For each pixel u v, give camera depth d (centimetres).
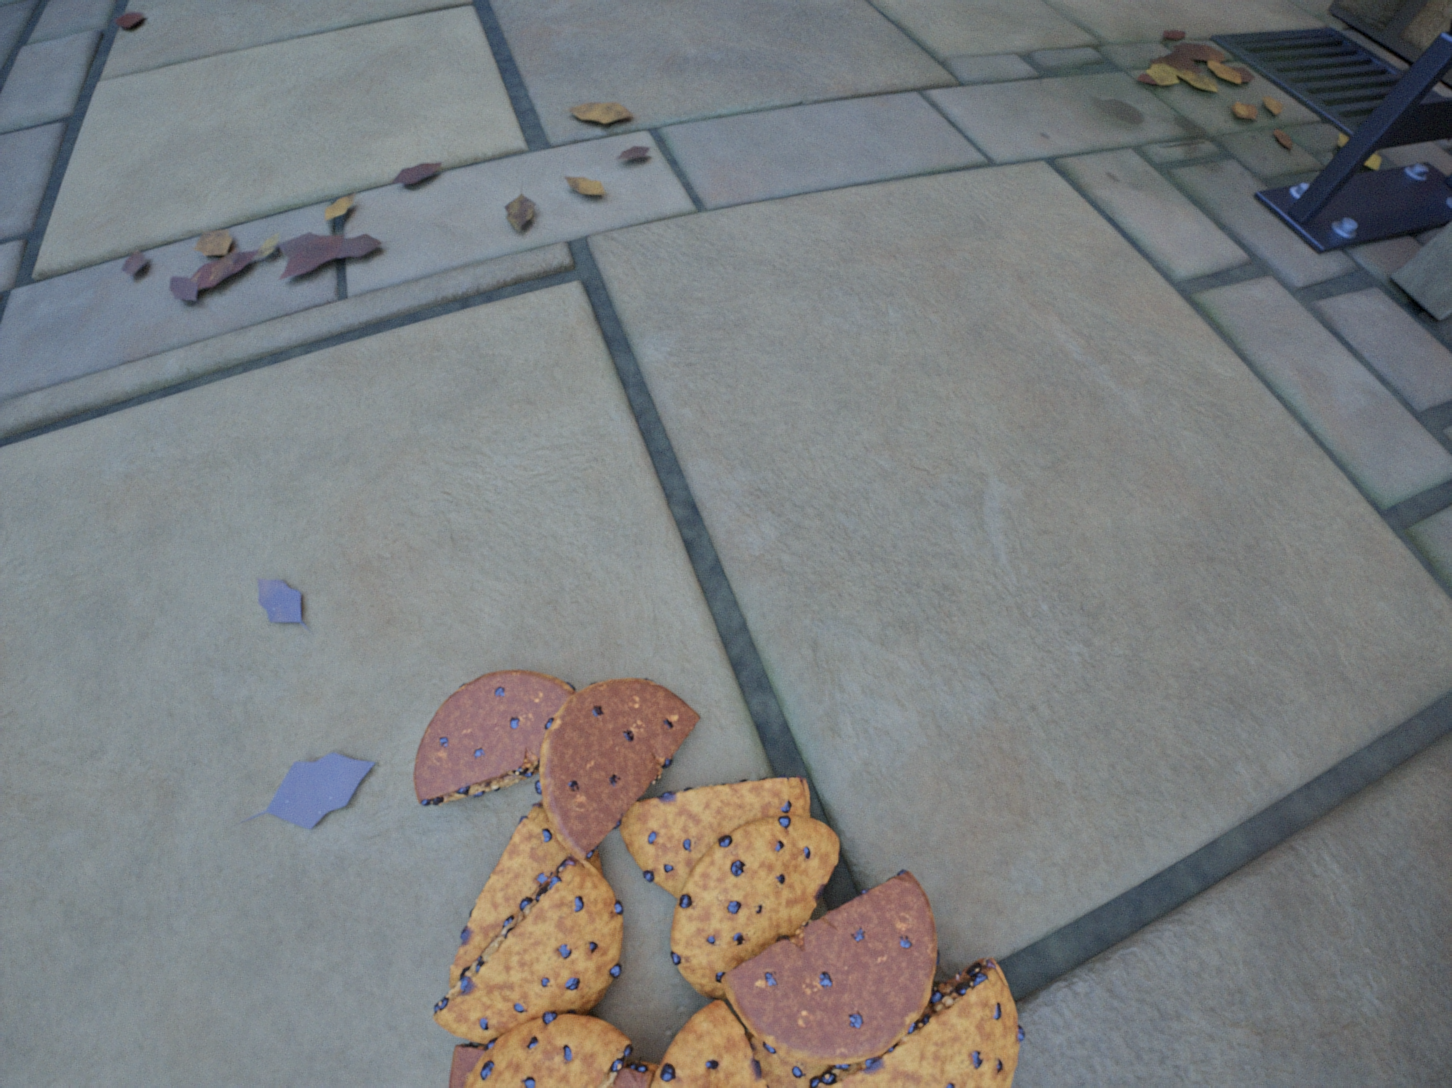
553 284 46.3
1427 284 47.3
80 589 33.4
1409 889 27.6
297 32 66.4
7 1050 23.3
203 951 25.6
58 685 30.8
